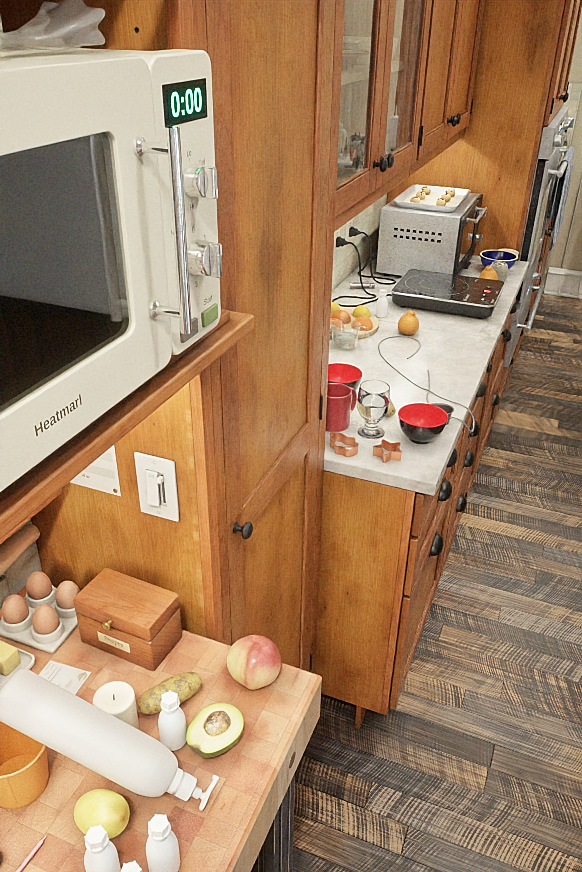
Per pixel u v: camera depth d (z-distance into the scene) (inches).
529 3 102.68
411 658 85.19
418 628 87.48
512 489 125.72
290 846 52.93
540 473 130.15
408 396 77.64
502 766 79.75
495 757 80.70
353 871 69.92
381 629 74.50
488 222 119.08
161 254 27.62
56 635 46.81
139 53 25.20
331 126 50.46
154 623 43.78
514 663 92.32
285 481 57.45
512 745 82.04
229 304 41.21
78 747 35.26
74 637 47.65
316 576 73.16
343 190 62.39
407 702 86.95
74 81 21.23
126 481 46.07
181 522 45.93
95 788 38.51
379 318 96.97
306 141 47.62
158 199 26.64
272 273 46.92
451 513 94.25
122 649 45.53
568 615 99.75
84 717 36.16
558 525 117.11
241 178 40.01
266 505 54.40
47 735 35.14
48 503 45.93
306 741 44.90
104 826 34.38
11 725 35.22
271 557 59.17
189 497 44.57
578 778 78.62
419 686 89.01
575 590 104.05
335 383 71.53
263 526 55.70
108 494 47.34
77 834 36.37
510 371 154.31
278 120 42.91
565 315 197.51
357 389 78.92
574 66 183.48
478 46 105.78
